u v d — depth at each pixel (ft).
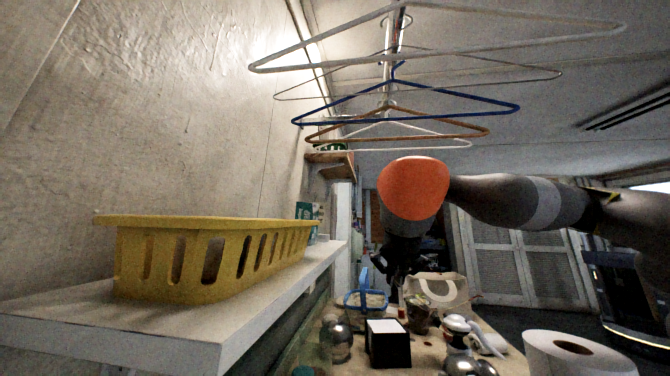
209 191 1.040
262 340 1.461
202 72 1.010
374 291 2.984
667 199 1.135
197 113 0.976
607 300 6.986
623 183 9.898
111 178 0.647
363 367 1.882
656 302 6.188
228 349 0.330
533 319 8.467
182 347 0.324
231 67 1.225
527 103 4.648
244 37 1.361
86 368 0.583
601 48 3.176
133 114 0.711
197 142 0.973
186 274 0.463
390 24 1.187
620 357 1.105
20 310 0.408
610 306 6.924
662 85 3.956
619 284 9.355
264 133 1.597
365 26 2.918
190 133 0.936
